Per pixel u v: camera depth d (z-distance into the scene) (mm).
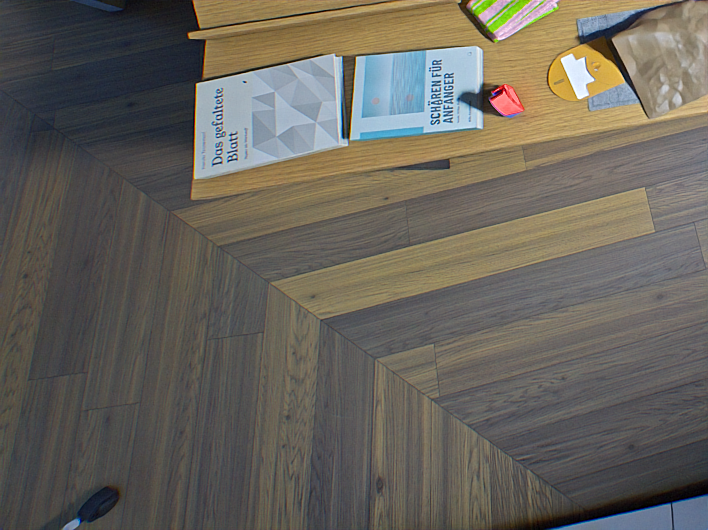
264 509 1176
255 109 679
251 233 1356
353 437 1221
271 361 1266
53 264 1326
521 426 1233
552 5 746
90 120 1441
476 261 1343
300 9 712
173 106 1456
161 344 1274
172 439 1214
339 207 1379
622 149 1438
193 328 1286
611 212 1386
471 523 1173
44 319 1287
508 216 1379
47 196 1377
